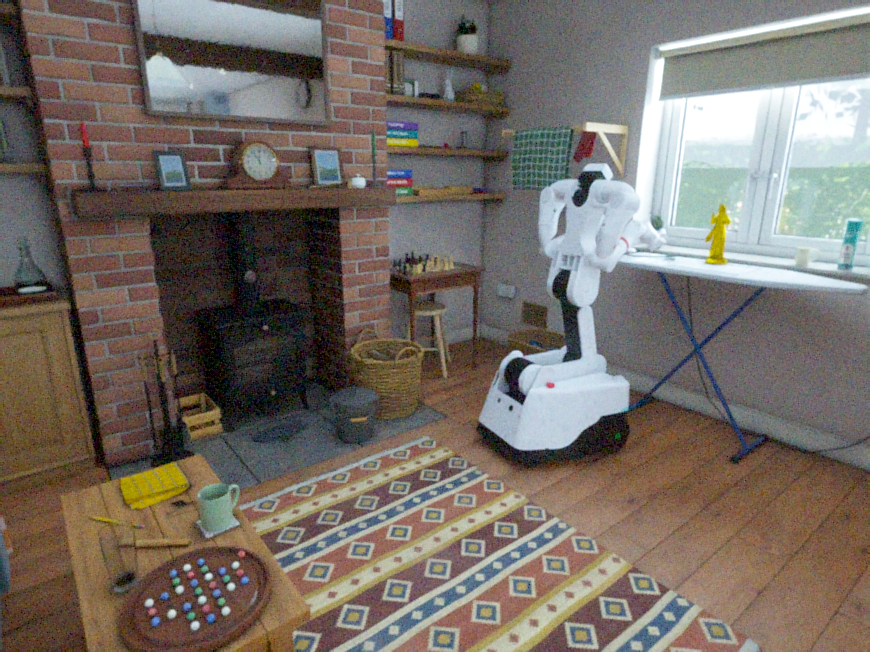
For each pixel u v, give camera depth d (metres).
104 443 2.429
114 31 2.122
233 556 1.251
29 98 2.188
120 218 2.280
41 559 1.883
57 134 2.082
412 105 3.416
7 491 2.264
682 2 2.752
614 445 2.579
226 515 1.369
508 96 3.772
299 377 2.954
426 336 4.073
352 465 2.479
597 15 3.136
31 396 2.228
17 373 2.181
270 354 3.173
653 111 3.064
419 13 3.445
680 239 3.170
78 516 1.431
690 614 1.644
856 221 2.339
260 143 2.439
